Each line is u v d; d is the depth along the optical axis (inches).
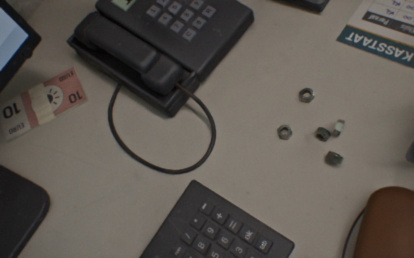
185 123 23.73
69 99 26.05
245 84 23.87
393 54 22.50
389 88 21.83
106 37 23.58
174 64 22.59
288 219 20.27
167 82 22.41
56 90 26.57
